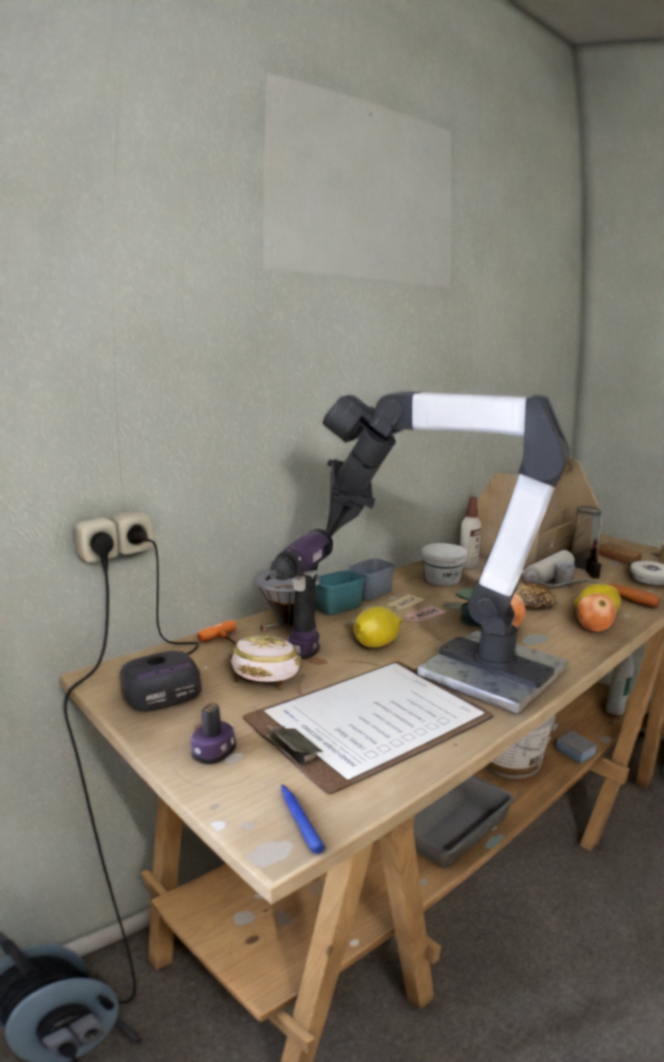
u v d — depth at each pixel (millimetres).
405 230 1452
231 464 1294
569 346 2074
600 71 1729
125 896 1354
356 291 1399
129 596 1207
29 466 1017
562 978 1238
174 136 1016
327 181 1267
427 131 1416
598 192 1916
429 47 1343
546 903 1484
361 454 1082
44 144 866
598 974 1231
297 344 1329
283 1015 932
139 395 1123
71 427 1051
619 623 1311
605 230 1942
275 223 1214
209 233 1126
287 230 1237
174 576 1265
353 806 788
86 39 827
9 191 857
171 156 1026
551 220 1853
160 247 1070
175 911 1137
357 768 857
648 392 1983
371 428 1072
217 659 1164
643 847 1645
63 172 907
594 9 1405
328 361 1396
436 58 1369
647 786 1911
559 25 1597
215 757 863
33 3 720
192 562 1286
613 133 1795
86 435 1073
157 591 1111
